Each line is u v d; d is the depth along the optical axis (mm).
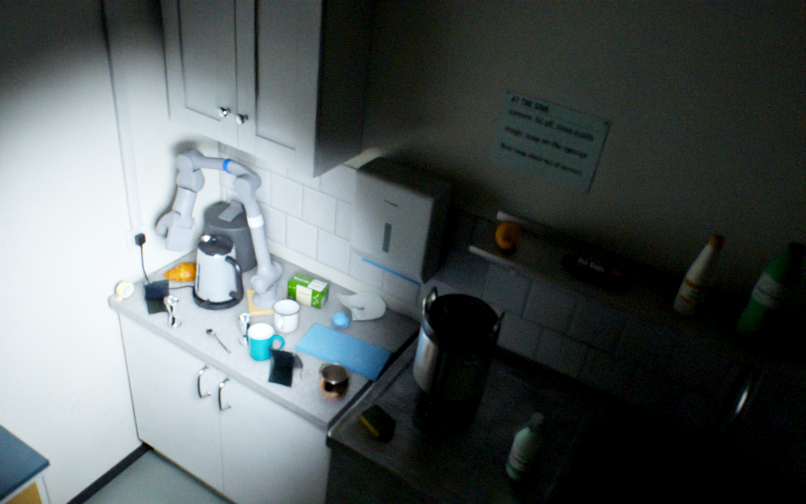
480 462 1845
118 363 2438
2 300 1910
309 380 2022
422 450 1855
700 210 1662
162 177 2281
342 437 1850
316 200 2327
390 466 1786
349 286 2443
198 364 2175
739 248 1653
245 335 2105
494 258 1798
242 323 2068
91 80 1895
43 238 1953
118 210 2164
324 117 1874
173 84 2079
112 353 2391
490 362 1885
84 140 1950
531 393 2107
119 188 2133
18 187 1821
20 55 1688
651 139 1649
